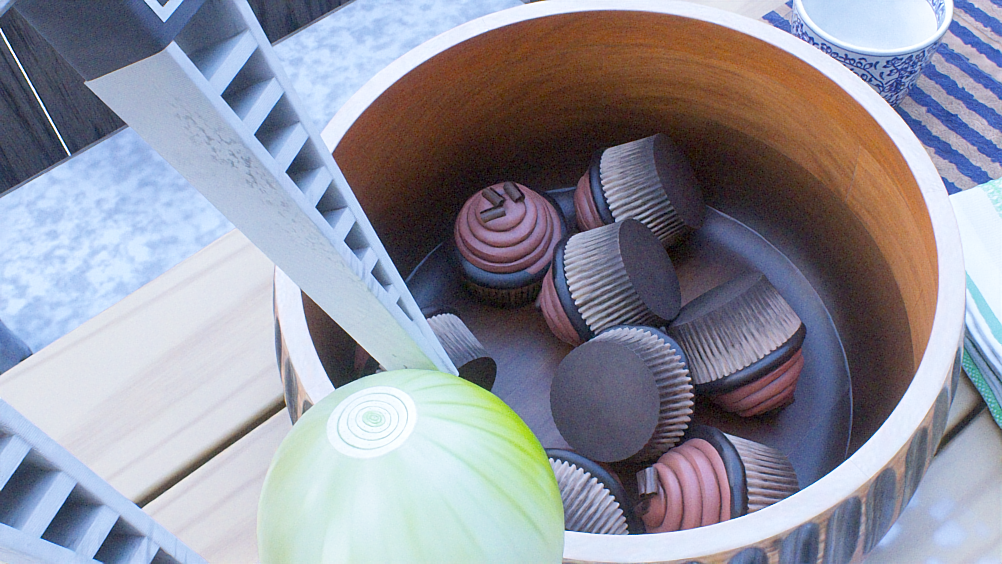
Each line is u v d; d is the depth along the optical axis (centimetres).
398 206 59.1
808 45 51.1
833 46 61.9
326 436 22.2
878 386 53.6
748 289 51.6
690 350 52.5
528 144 61.6
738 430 55.0
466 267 56.9
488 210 55.9
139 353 61.2
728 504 46.2
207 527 55.3
